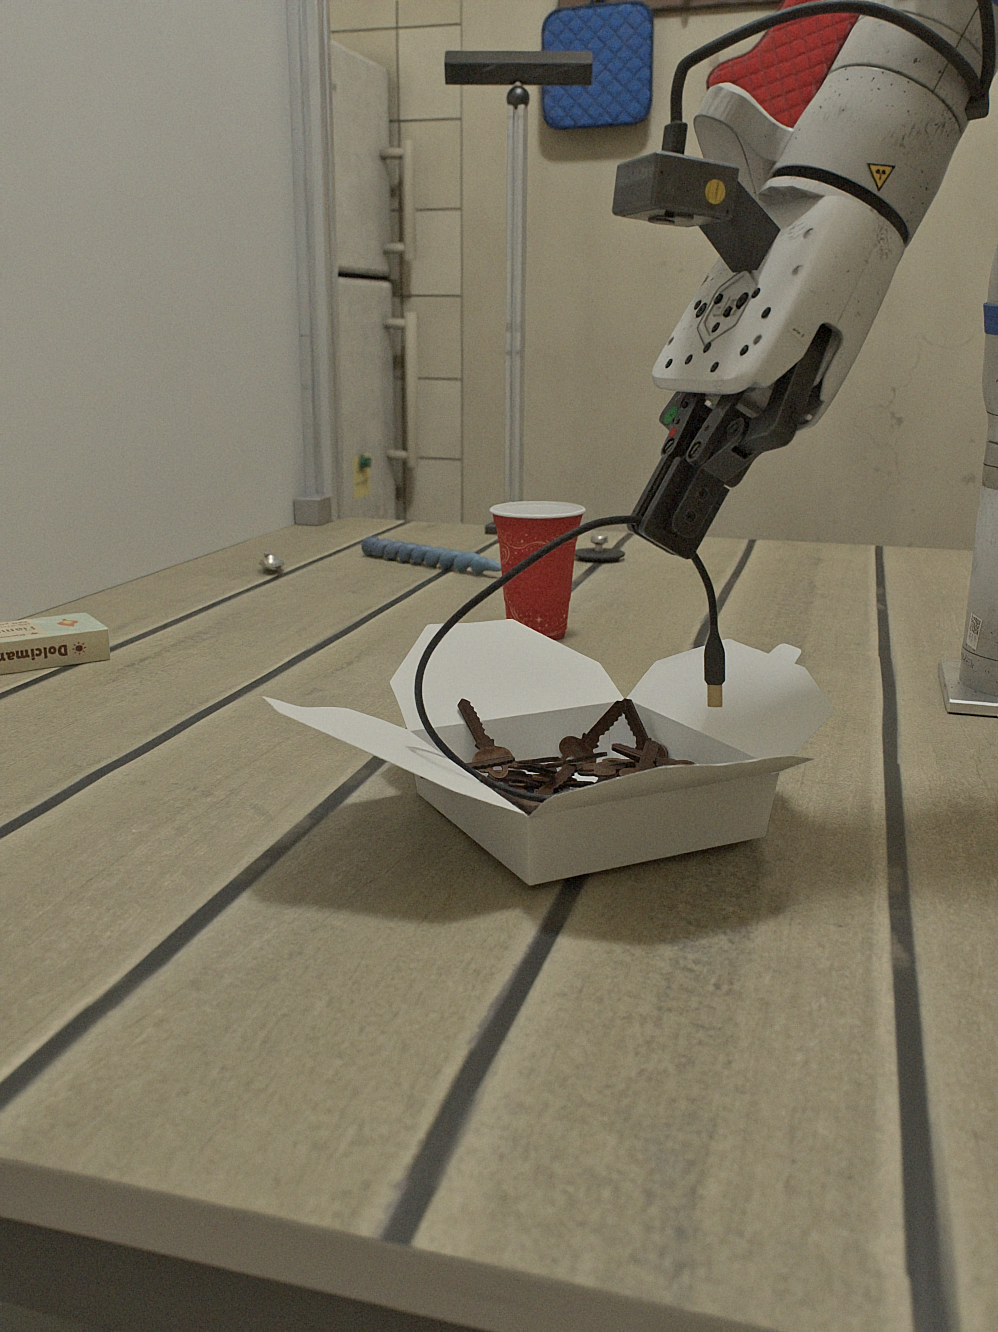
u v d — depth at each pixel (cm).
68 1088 42.6
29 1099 42.0
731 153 59.1
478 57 140.2
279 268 150.6
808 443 214.0
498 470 231.8
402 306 229.0
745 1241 35.8
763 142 57.7
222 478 141.1
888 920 54.9
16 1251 41.5
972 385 204.0
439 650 74.1
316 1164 38.8
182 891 57.2
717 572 131.3
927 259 201.2
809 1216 36.8
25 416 107.1
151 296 124.3
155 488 127.8
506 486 153.6
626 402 221.4
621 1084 43.0
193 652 98.2
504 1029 46.2
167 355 128.0
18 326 105.3
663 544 58.6
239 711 83.5
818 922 54.7
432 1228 36.2
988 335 82.8
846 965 51.0
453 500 235.7
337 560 136.4
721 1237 35.9
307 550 142.2
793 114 196.3
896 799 68.9
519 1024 46.6
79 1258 40.8
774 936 53.4
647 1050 45.0
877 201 61.6
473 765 64.6
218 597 117.8
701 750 67.5
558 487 229.2
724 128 56.9
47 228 108.0
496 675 73.7
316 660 96.2
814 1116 41.4
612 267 216.1
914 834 64.2
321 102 149.3
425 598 118.0
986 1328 32.9
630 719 72.3
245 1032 45.9
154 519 128.0
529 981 49.6
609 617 110.9
